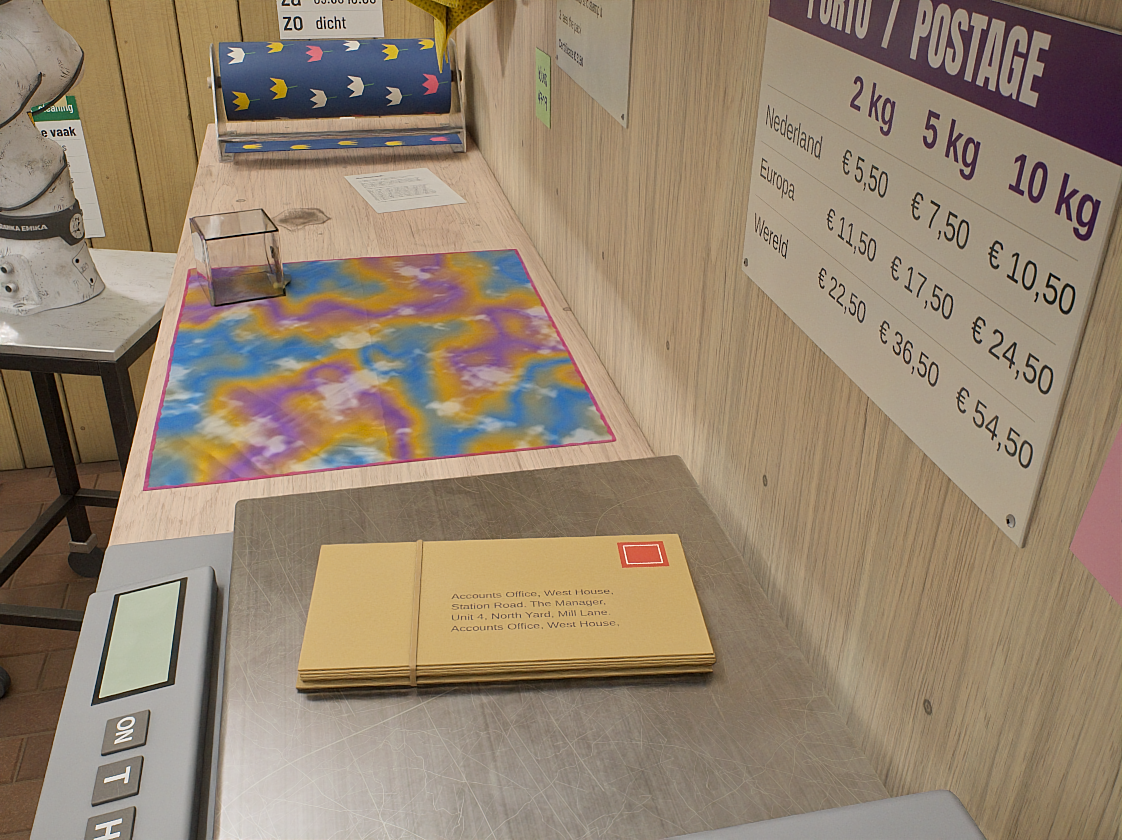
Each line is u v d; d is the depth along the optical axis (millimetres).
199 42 2173
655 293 864
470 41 1701
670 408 853
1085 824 400
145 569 689
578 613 605
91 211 2282
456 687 571
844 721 594
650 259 868
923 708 508
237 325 1111
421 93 1690
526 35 1270
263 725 544
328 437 916
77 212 1622
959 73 430
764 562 688
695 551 681
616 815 500
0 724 1830
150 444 902
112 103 2192
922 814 369
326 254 1295
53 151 1558
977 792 469
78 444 2530
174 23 2147
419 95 1691
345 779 515
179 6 2134
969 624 464
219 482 852
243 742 534
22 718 1843
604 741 540
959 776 483
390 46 1676
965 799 479
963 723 475
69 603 2111
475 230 1380
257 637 602
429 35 2265
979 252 428
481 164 1640
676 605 613
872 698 558
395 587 622
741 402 701
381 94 1677
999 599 440
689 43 735
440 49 1434
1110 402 367
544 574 636
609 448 911
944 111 443
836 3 523
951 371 455
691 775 521
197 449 895
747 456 700
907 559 510
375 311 1148
